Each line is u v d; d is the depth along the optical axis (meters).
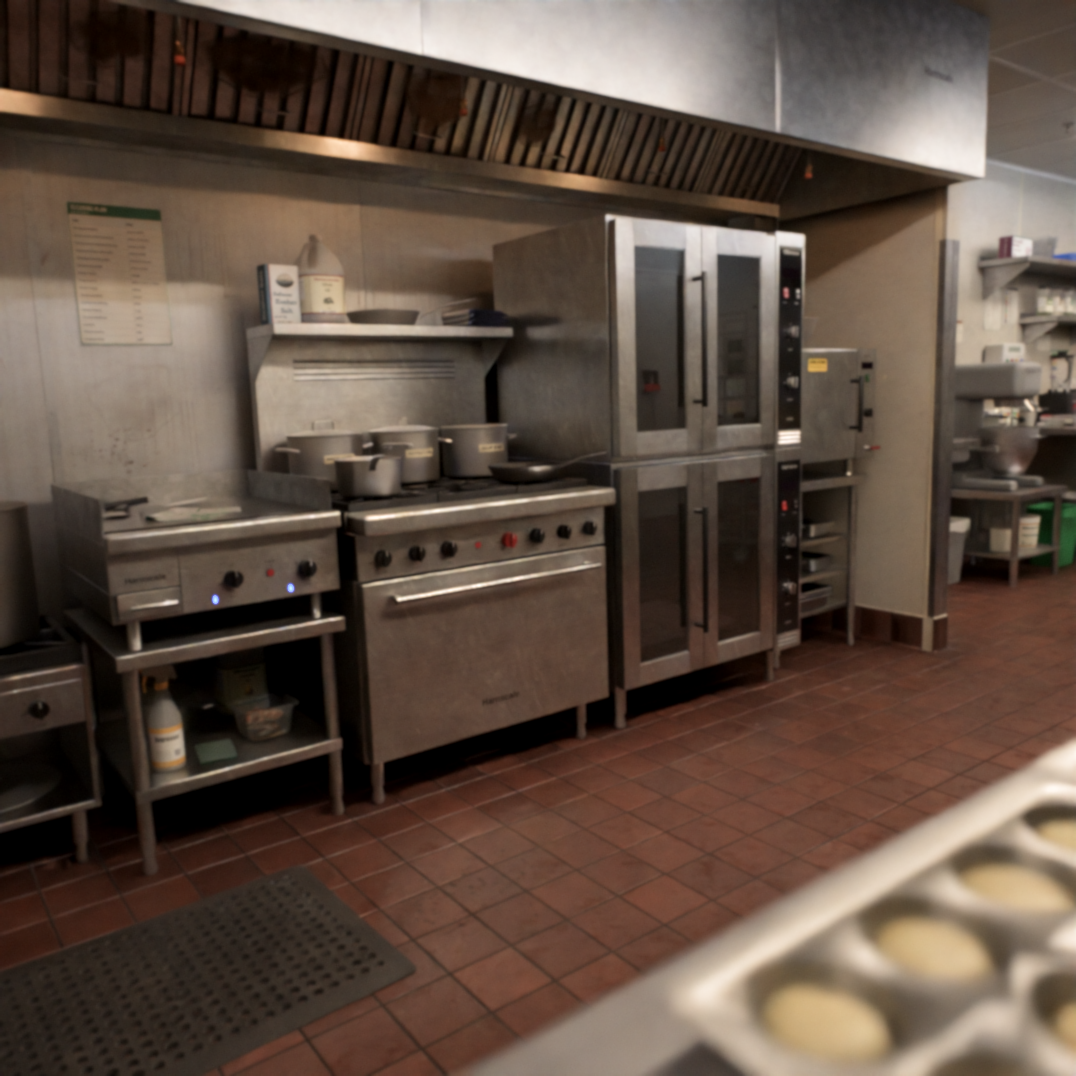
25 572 2.422
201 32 2.665
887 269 4.075
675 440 3.188
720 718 3.373
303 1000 1.855
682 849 2.418
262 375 3.037
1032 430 5.383
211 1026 1.775
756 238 3.330
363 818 2.660
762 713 3.409
